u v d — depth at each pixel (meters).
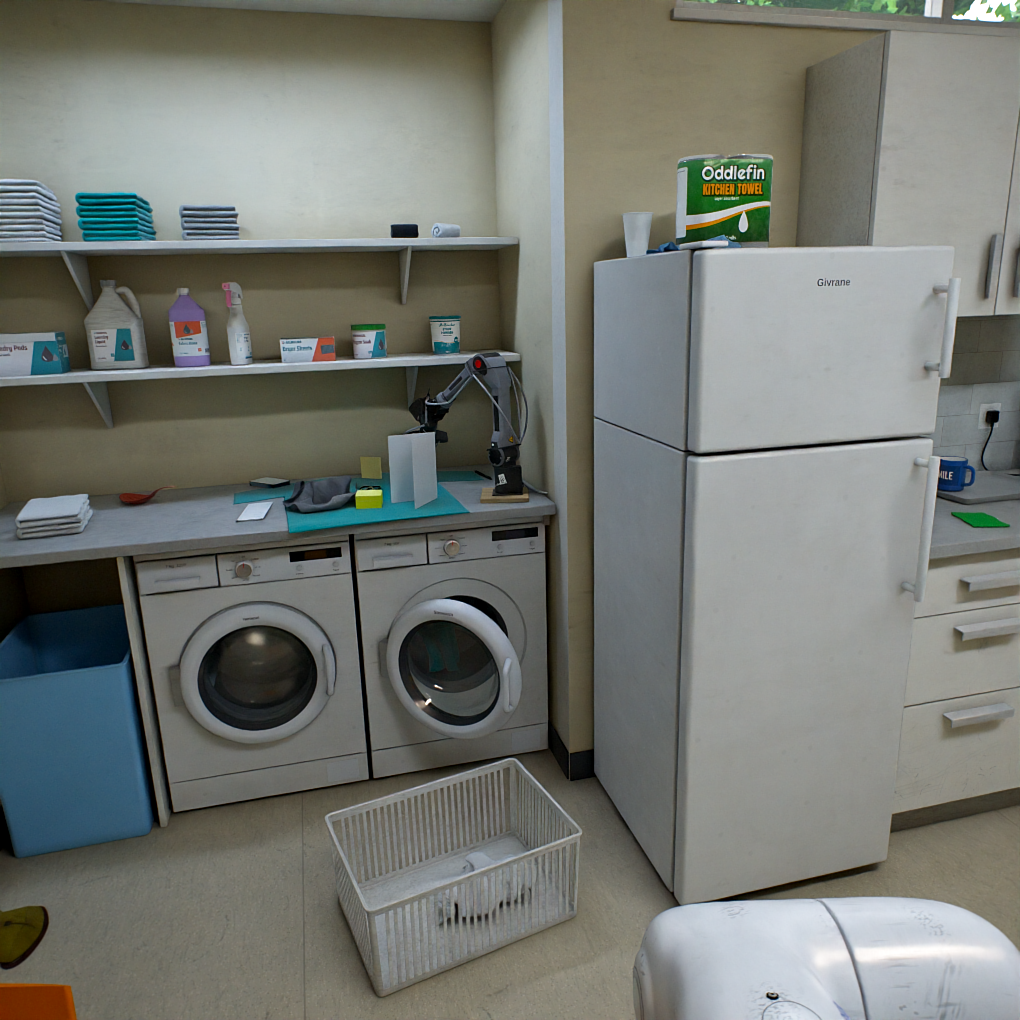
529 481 2.709
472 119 2.706
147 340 2.621
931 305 1.721
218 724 2.355
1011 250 2.111
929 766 2.153
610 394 2.105
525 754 2.719
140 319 2.483
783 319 1.641
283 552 2.319
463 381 2.493
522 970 1.849
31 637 2.590
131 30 2.402
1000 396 2.612
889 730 1.992
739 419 1.672
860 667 1.918
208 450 2.754
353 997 1.790
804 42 2.169
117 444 2.676
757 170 1.875
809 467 1.744
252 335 2.699
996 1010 0.319
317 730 2.487
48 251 2.270
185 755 2.399
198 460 2.754
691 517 1.716
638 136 2.118
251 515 2.355
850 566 1.837
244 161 2.564
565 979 1.821
